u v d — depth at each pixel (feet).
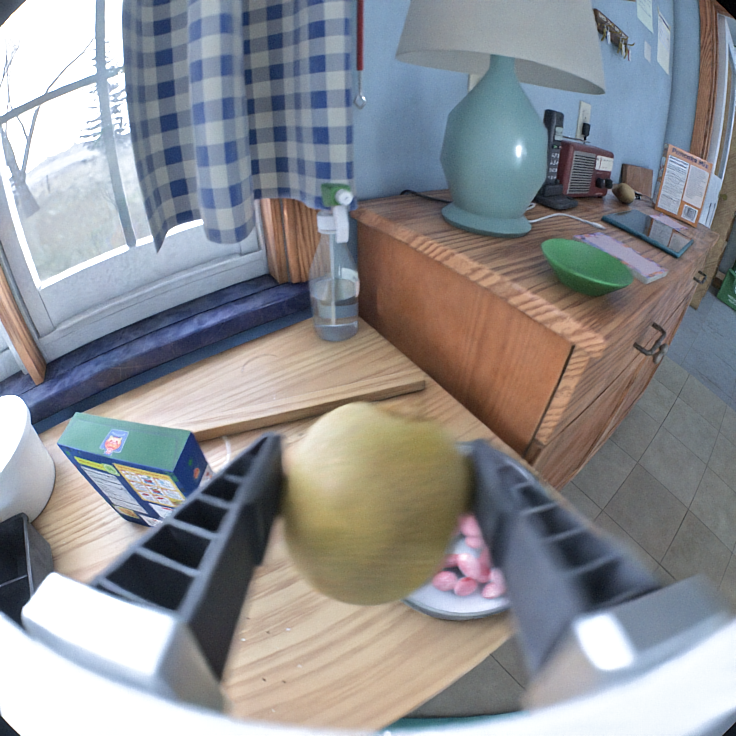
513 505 0.231
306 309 2.074
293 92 1.153
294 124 1.250
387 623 0.842
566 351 1.105
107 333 1.574
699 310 6.885
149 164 1.061
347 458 0.261
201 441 1.298
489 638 0.791
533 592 0.180
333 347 1.720
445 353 1.677
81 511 1.009
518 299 1.143
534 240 1.454
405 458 0.260
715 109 2.753
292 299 1.805
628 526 3.155
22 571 0.756
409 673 0.730
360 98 1.478
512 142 1.150
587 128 2.429
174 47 0.844
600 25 1.733
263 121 1.299
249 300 1.764
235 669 0.711
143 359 1.483
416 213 1.639
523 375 1.314
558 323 1.040
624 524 3.182
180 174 1.210
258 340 1.762
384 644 0.796
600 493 3.516
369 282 2.000
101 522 0.993
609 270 1.165
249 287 1.864
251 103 1.234
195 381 1.542
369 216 1.664
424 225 1.511
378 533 0.242
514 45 0.760
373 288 1.990
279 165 1.433
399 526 0.243
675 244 1.656
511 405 1.427
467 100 1.180
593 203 2.202
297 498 0.272
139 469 0.729
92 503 1.042
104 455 0.724
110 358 1.434
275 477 0.288
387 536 0.242
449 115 1.266
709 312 6.875
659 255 1.533
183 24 0.780
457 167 1.308
